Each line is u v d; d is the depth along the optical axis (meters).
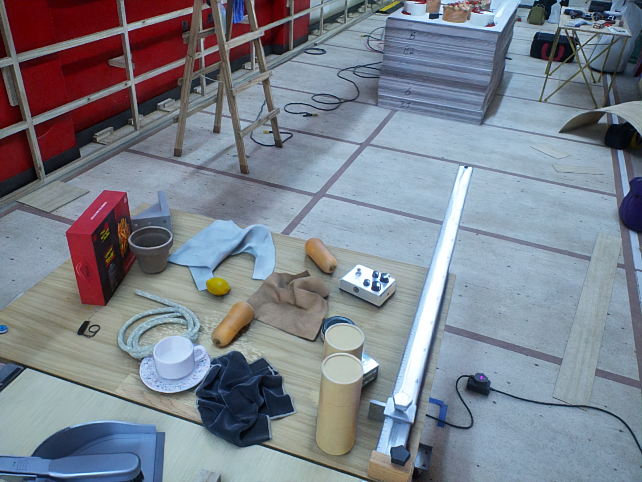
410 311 1.430
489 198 3.547
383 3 9.172
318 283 1.425
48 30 3.191
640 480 1.867
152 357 1.218
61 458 0.924
